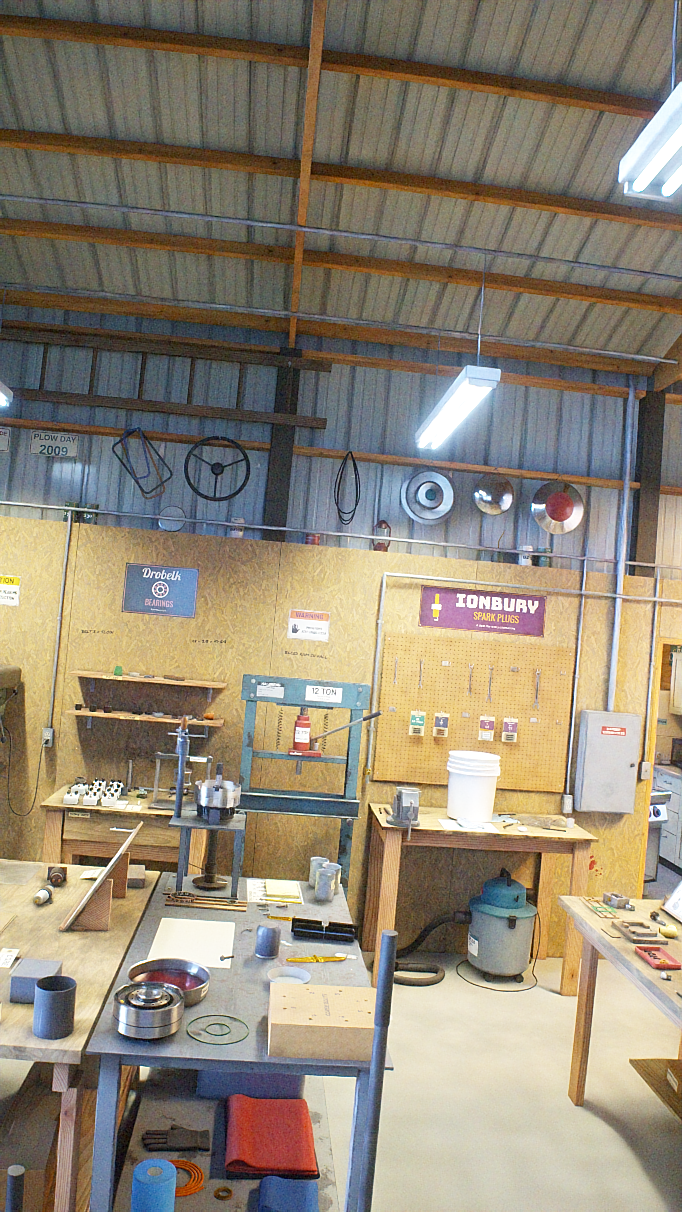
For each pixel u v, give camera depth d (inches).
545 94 139.90
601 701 204.63
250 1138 106.26
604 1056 152.02
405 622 201.27
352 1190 79.03
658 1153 121.34
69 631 194.74
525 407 211.77
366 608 200.61
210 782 132.97
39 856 192.52
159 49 135.81
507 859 201.49
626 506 204.66
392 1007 167.09
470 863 200.72
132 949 101.72
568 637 204.45
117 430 198.59
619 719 200.70
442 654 200.88
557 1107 133.15
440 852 200.21
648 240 173.90
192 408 198.48
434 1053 148.98
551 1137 124.30
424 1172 113.54
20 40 138.37
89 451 202.51
